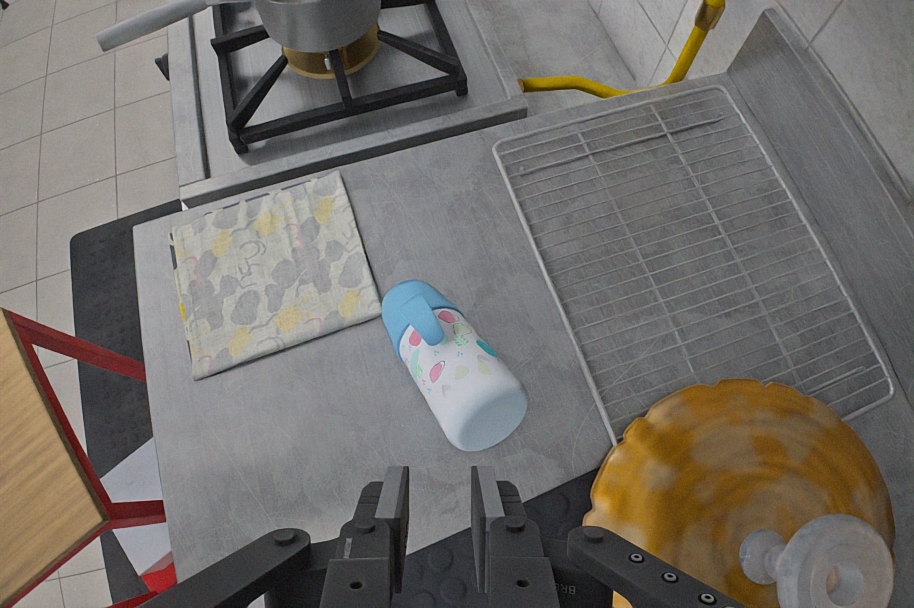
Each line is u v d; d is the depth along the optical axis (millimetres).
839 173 492
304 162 599
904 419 469
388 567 97
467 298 512
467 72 660
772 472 424
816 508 414
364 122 633
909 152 428
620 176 559
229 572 100
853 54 454
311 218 536
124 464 1056
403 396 479
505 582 93
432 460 460
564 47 878
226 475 454
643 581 100
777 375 468
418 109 640
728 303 510
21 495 524
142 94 1715
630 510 420
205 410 473
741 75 588
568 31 891
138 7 1868
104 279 1468
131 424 1327
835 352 493
